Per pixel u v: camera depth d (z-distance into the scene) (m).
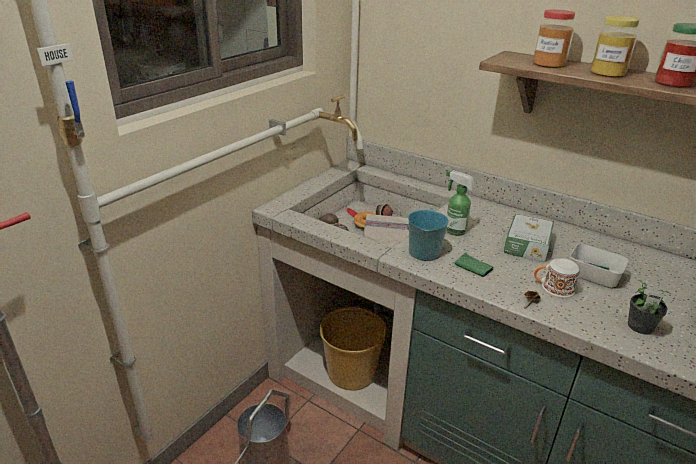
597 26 1.615
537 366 1.524
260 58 1.881
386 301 1.763
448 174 1.754
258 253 2.057
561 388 1.508
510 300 1.508
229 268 1.943
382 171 2.251
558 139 1.819
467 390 1.720
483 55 1.848
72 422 1.574
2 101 1.152
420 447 1.976
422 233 1.608
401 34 1.992
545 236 1.692
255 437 2.031
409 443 2.062
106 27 1.358
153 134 1.495
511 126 1.895
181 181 1.631
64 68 1.238
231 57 1.780
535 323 1.440
